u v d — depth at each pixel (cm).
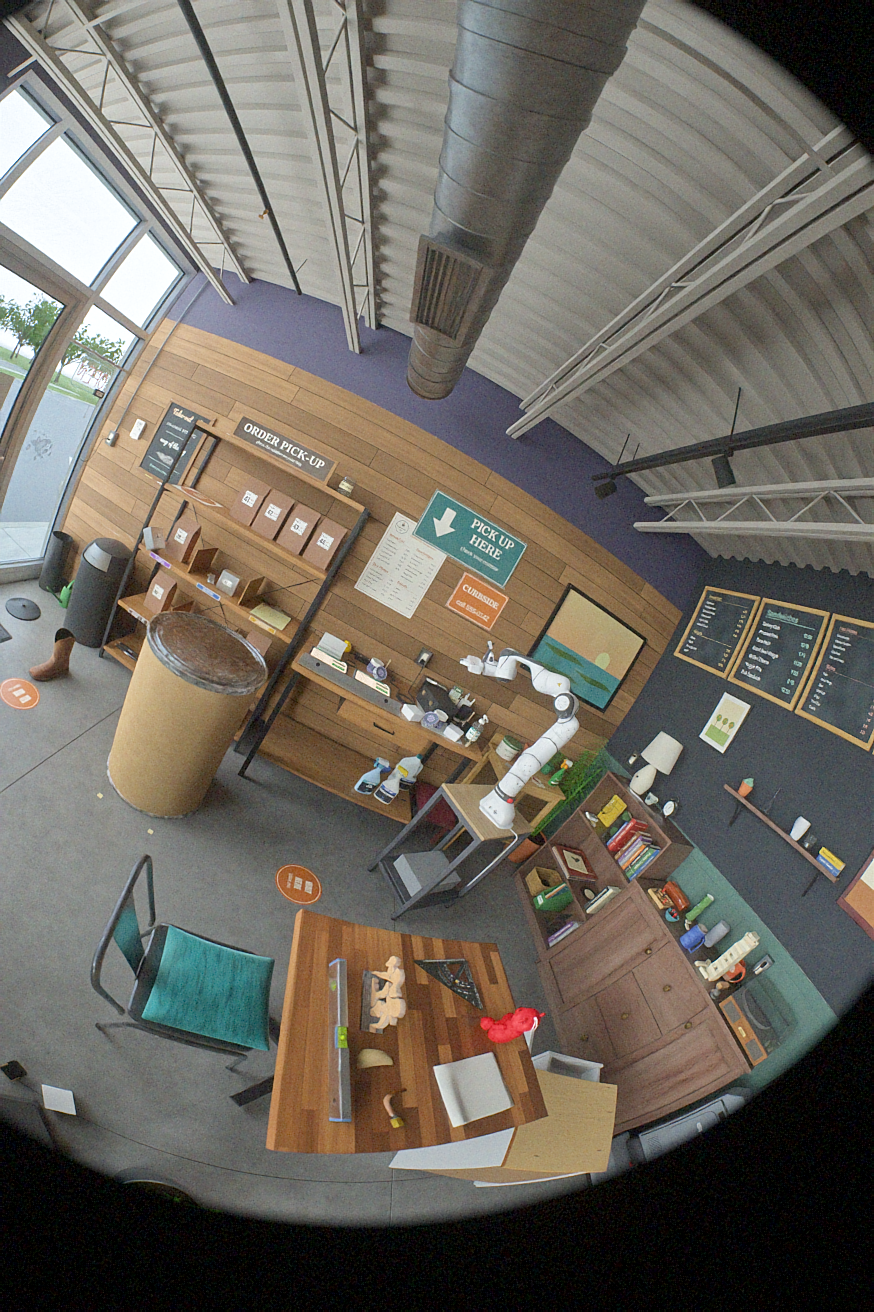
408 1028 42.3
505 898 182.7
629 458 200.0
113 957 63.0
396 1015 40.2
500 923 157.5
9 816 85.3
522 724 248.7
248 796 190.0
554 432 227.3
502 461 231.7
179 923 93.7
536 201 45.3
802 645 111.1
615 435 187.1
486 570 238.9
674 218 48.5
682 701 194.1
